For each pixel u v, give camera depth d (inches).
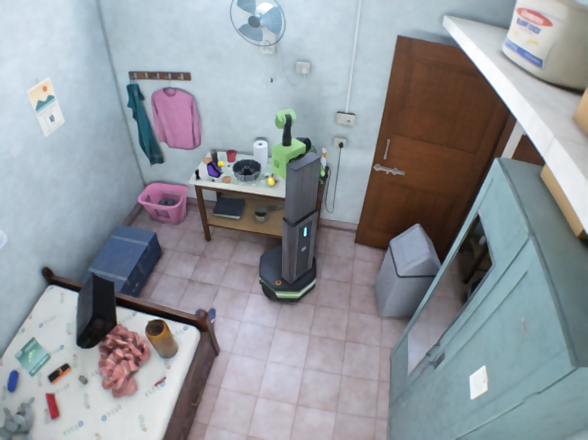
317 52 96.44
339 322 113.24
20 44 70.33
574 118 34.65
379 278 117.00
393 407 83.87
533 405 32.34
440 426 52.05
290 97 108.76
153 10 94.54
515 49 48.47
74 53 91.16
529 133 36.19
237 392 94.98
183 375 79.96
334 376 99.48
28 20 70.30
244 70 104.93
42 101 83.43
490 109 86.58
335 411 91.60
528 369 32.33
